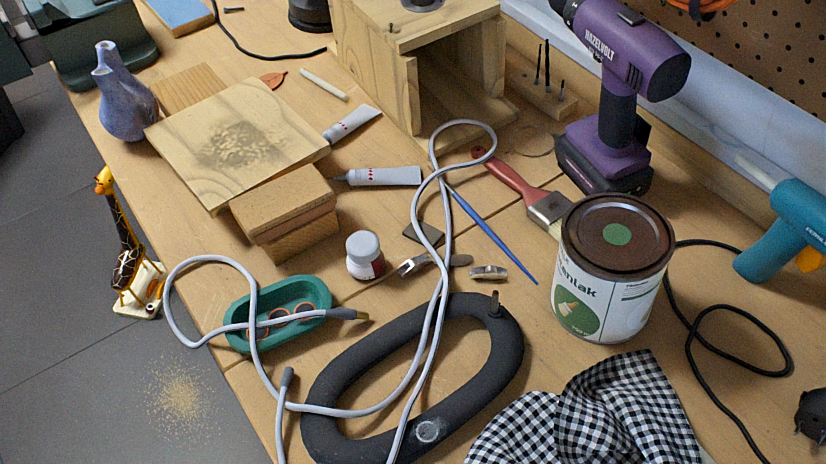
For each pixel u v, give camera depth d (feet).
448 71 3.280
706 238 2.608
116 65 2.971
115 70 2.978
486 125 2.985
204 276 2.623
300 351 2.386
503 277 2.521
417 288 2.532
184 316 6.082
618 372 2.258
